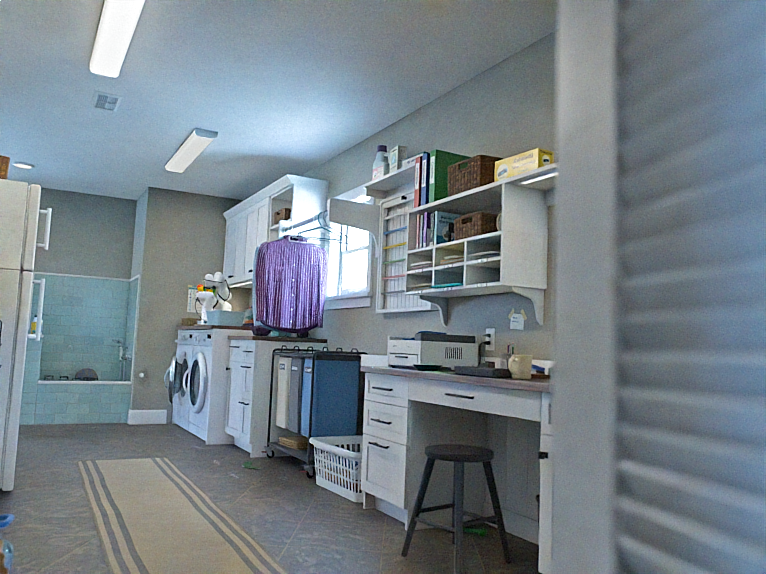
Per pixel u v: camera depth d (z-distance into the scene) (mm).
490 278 3294
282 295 4974
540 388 2322
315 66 3716
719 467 503
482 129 3654
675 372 555
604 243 650
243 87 4064
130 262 7426
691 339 544
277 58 3632
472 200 3384
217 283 6198
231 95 4204
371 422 3483
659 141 592
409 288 3728
